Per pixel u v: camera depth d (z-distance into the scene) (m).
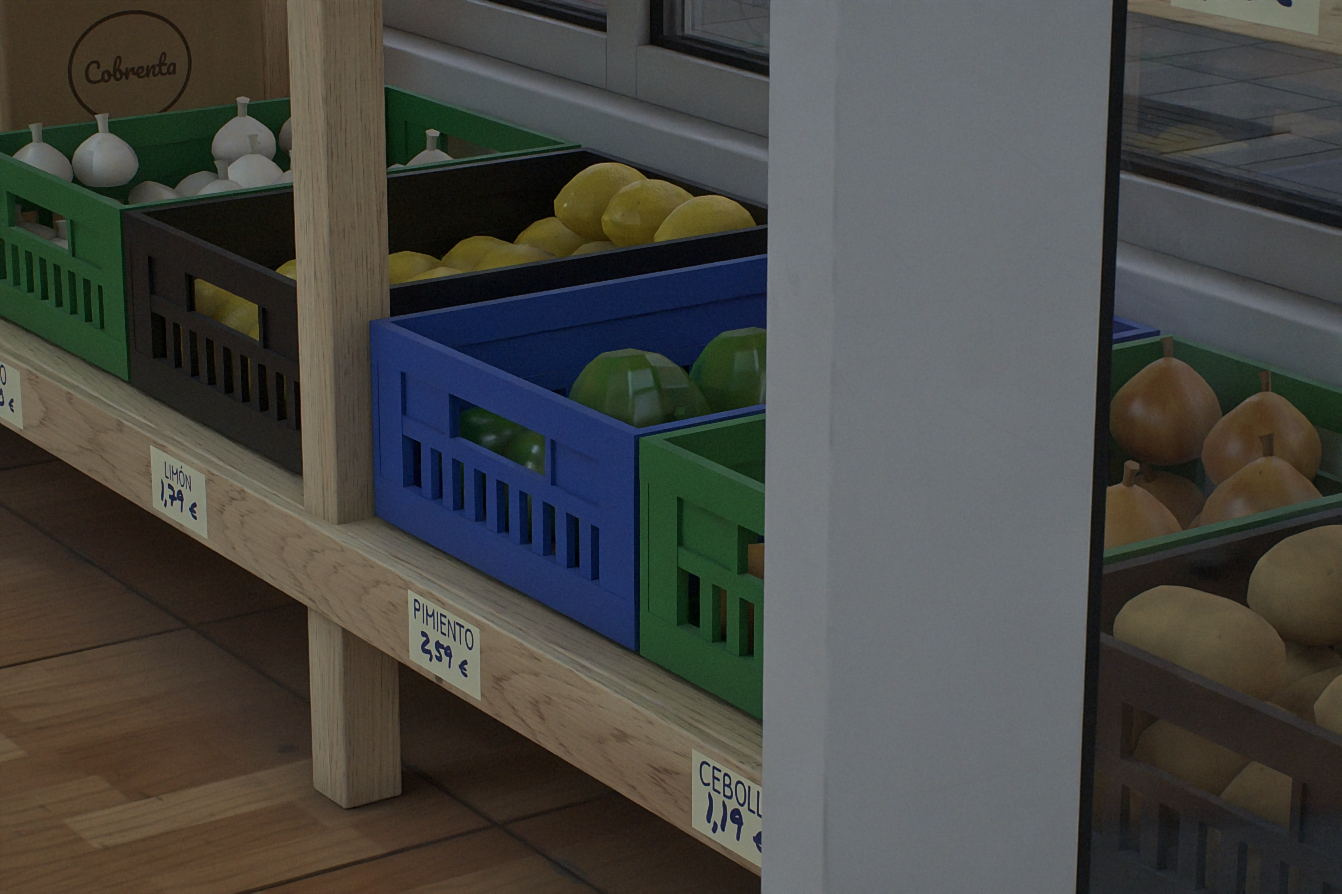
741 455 1.873
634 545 1.865
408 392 2.061
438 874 2.079
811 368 0.803
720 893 2.051
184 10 2.770
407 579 2.020
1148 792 1.524
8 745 2.282
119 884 2.065
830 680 0.815
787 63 0.799
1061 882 0.855
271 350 2.214
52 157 2.590
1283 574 1.620
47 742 2.287
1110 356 0.825
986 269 0.797
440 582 2.011
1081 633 0.836
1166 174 2.191
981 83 0.783
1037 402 0.812
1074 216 0.801
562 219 2.441
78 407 2.401
